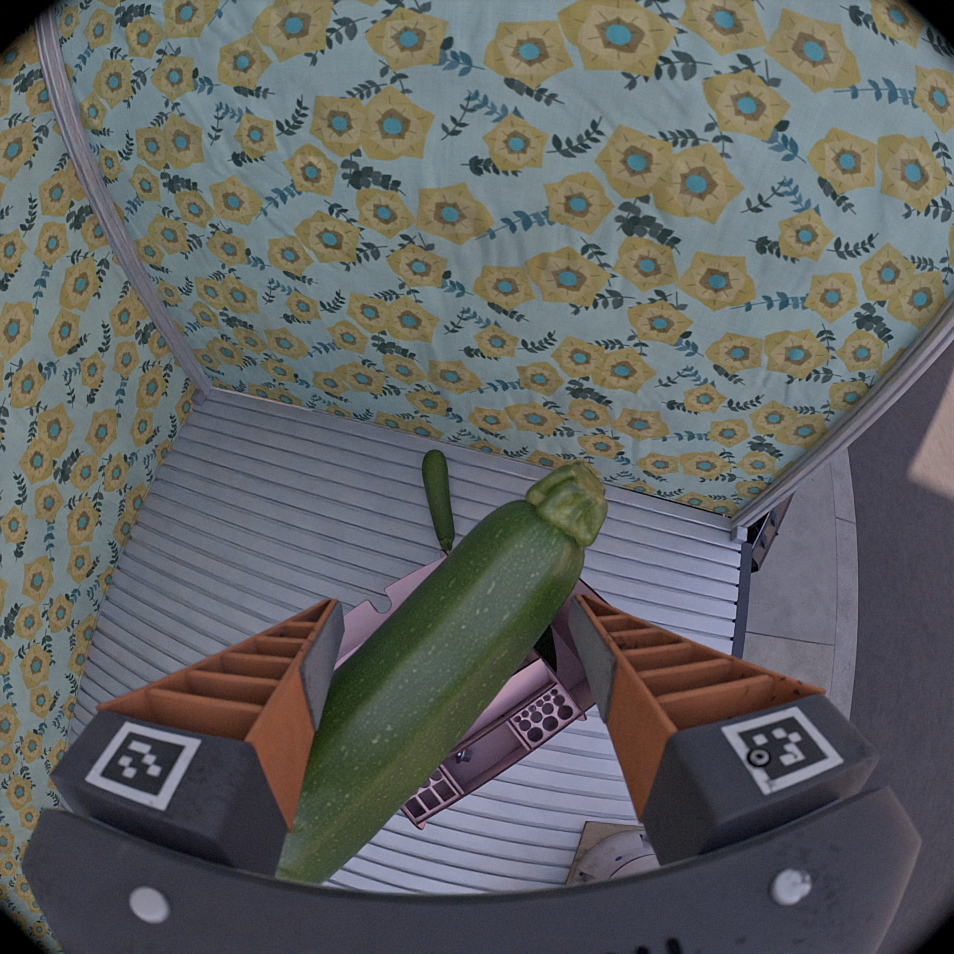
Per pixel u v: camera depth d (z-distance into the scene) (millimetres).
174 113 399
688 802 60
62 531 672
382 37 317
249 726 79
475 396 847
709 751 65
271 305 746
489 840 682
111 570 838
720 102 302
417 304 676
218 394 1054
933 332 378
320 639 115
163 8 235
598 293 574
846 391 555
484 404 861
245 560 885
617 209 457
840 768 53
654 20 248
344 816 103
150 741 61
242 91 379
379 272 634
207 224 590
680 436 783
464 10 281
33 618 593
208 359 952
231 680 88
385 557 917
